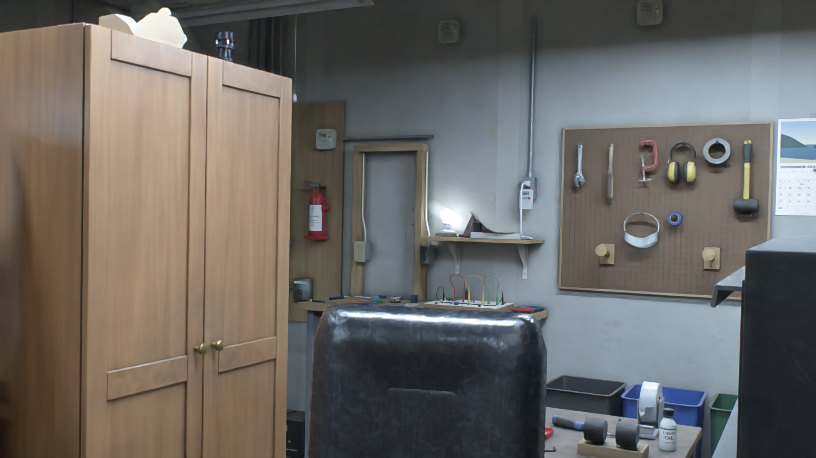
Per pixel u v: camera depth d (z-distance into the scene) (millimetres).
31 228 1900
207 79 2159
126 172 1920
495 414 1758
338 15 4596
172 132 2054
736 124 3603
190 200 2110
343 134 4570
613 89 3879
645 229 3794
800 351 685
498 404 1756
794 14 3513
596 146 3897
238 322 2313
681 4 3730
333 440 1838
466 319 1801
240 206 2306
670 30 3754
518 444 1742
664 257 3755
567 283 3971
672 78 3753
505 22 4129
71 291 1840
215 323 2212
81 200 1822
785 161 3532
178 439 2106
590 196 3913
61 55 1846
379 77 4476
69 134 1837
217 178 2202
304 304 4124
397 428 1824
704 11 3684
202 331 2165
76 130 1826
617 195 3853
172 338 2075
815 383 680
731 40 3632
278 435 2491
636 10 3825
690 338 3729
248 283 2349
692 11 3708
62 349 1856
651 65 3796
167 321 2057
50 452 1879
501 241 3878
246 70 2300
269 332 2447
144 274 1982
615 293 3886
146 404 2000
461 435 1789
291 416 4496
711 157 3655
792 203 3521
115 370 1901
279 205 2462
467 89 4232
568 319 3995
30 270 1904
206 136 2162
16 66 1918
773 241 1001
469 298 4032
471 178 4227
